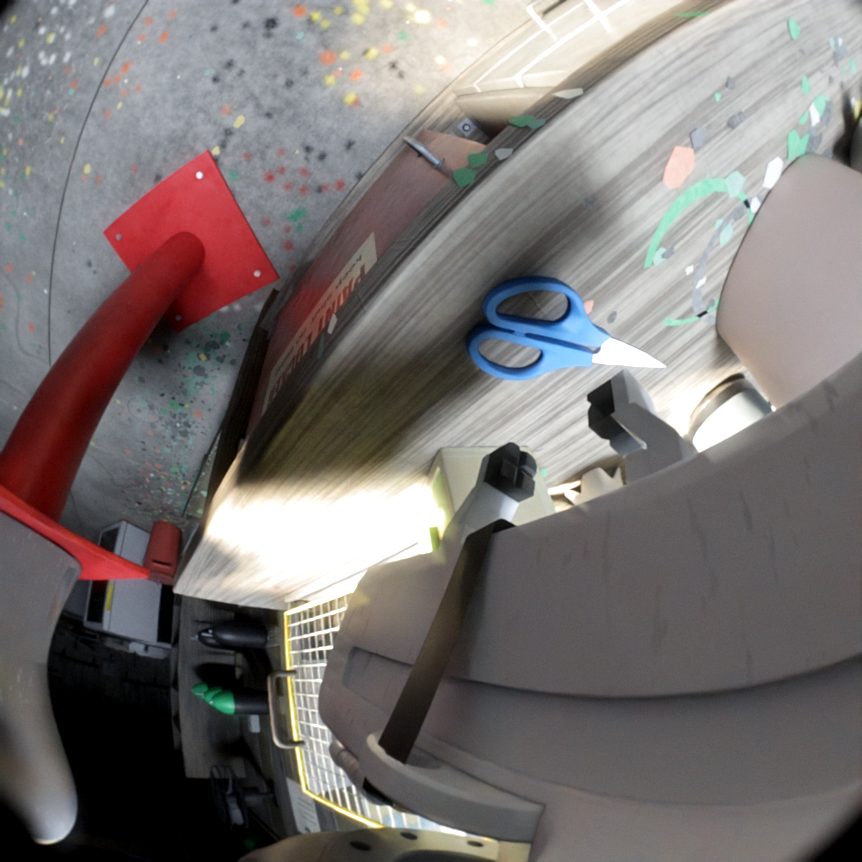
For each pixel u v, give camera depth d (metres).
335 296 0.407
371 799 0.057
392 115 0.655
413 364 0.158
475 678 0.054
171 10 0.266
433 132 0.452
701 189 0.107
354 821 0.596
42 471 0.250
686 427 0.276
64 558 0.227
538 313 0.149
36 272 0.580
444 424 0.196
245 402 0.641
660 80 0.072
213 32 0.366
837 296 0.080
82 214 0.553
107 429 1.165
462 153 0.303
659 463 0.060
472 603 0.071
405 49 0.527
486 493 0.122
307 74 0.529
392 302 0.131
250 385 0.676
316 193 0.769
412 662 0.073
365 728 0.065
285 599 0.431
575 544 0.058
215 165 0.624
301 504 0.236
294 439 0.181
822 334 0.092
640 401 0.087
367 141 0.695
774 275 0.113
